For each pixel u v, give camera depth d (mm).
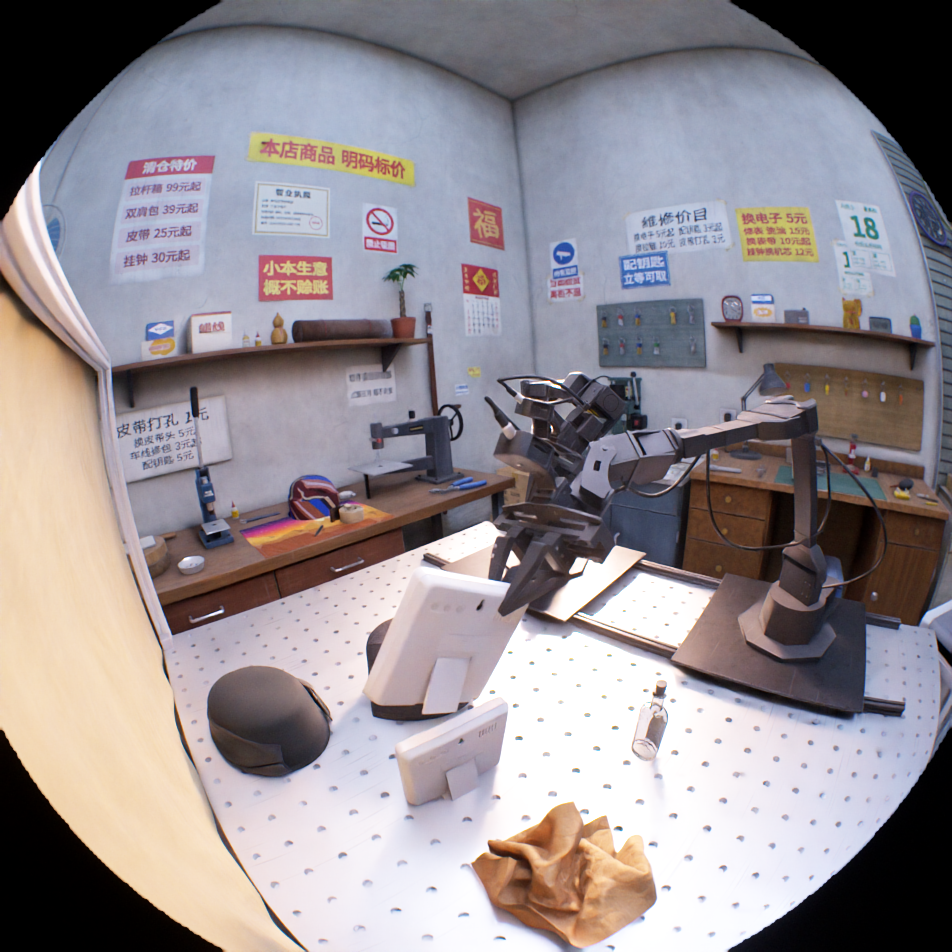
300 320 1435
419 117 1718
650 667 641
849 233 1112
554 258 2355
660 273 1924
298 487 1369
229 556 1075
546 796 416
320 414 1689
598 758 468
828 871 111
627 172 1851
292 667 689
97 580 332
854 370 1309
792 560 606
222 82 938
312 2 806
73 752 102
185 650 699
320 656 728
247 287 1361
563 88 1880
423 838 359
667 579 935
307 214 1459
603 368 2323
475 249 2168
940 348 862
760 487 1346
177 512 1293
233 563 1028
